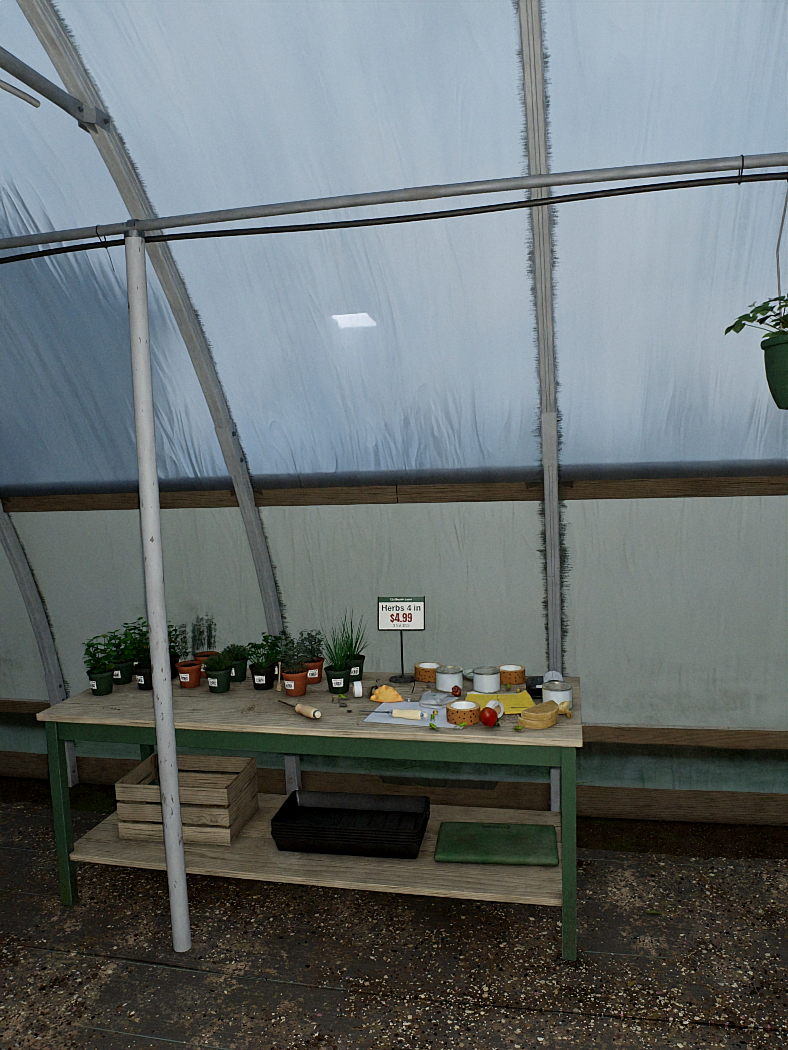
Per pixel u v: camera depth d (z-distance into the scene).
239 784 2.980
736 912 2.658
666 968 2.380
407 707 2.725
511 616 3.266
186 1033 2.169
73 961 2.510
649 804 3.361
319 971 2.435
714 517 2.895
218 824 2.873
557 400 2.729
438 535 3.157
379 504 3.129
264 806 3.207
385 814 2.971
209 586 3.502
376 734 2.497
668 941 2.517
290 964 2.475
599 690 3.304
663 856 3.067
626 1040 2.084
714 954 2.435
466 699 2.772
